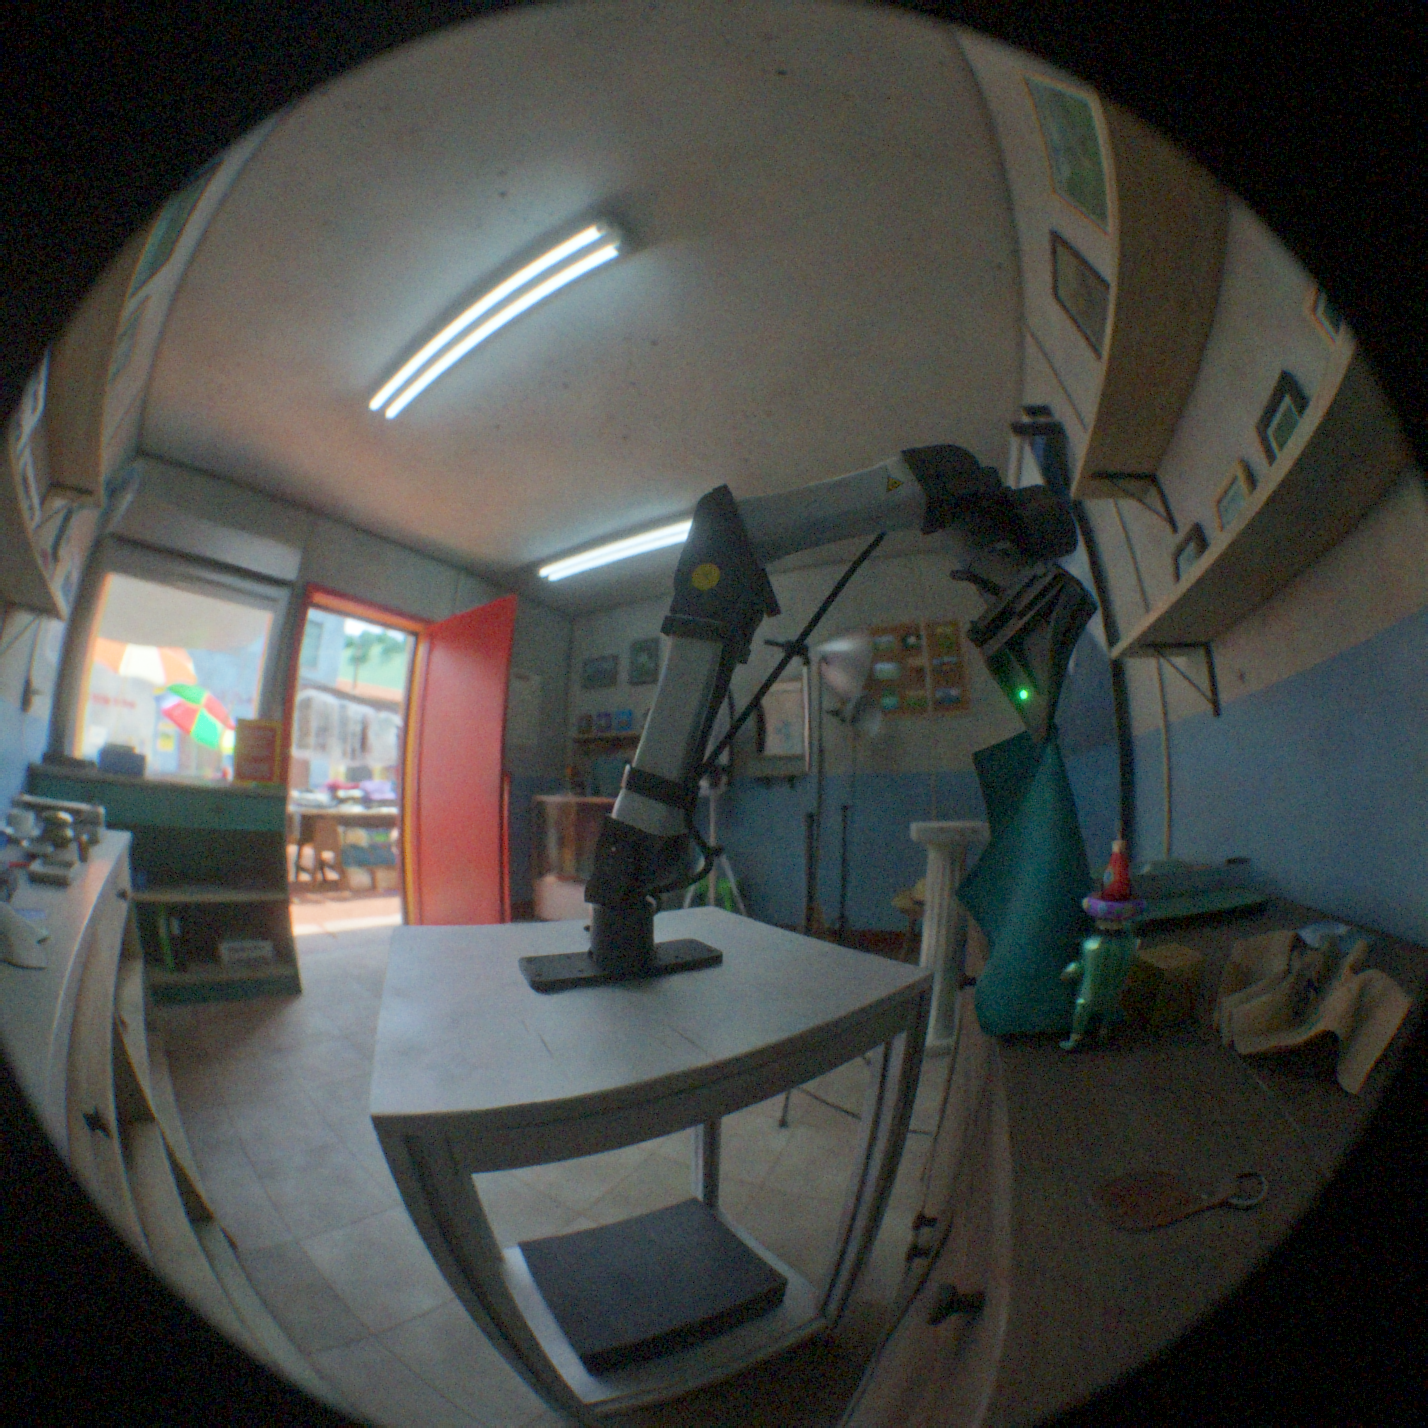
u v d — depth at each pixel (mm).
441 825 2420
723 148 496
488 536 2566
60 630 534
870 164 490
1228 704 492
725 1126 1072
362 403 1282
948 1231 258
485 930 528
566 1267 370
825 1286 342
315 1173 519
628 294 1046
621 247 802
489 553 2779
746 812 3122
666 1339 254
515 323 1103
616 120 377
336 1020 1309
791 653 420
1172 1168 73
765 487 2200
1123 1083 160
